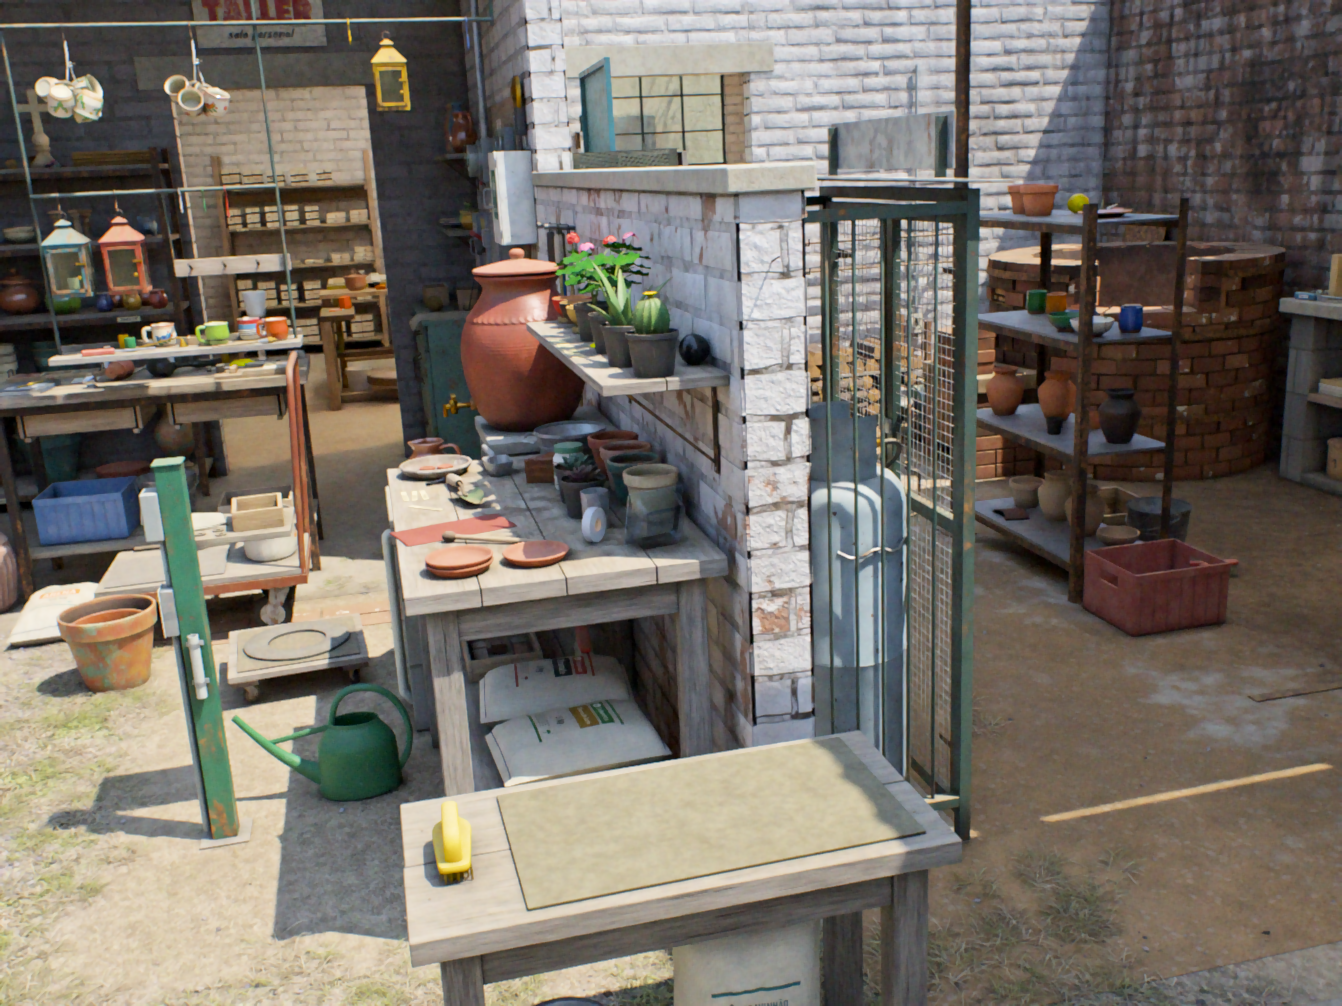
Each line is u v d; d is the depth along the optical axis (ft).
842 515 9.213
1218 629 13.872
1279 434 22.082
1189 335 19.300
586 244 9.225
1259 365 19.993
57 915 9.473
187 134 37.856
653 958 8.627
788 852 6.391
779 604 8.466
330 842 10.340
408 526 9.579
